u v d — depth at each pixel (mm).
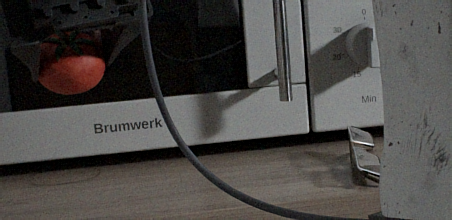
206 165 917
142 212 774
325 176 844
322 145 965
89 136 921
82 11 741
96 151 924
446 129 405
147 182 869
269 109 942
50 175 923
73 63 799
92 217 770
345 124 956
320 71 943
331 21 936
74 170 937
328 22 936
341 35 940
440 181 405
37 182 899
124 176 898
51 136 915
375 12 430
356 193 783
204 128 936
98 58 815
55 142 917
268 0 924
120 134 925
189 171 899
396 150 428
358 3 937
